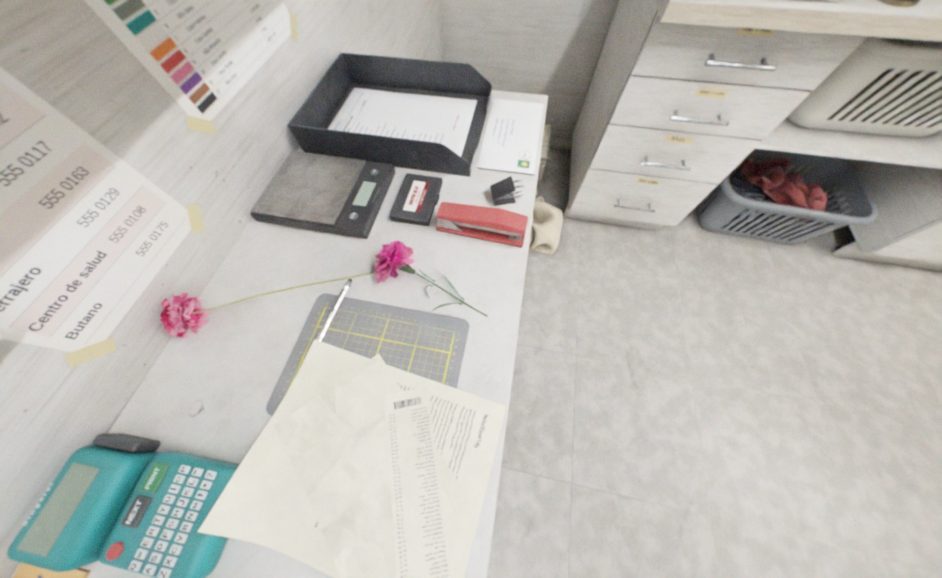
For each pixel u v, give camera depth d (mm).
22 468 298
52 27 270
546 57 1337
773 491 969
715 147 967
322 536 310
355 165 523
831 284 1302
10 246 267
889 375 1125
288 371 386
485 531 309
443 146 494
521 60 1367
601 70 1201
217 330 417
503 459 1025
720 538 917
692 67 790
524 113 617
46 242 287
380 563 298
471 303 428
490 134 589
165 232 386
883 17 591
